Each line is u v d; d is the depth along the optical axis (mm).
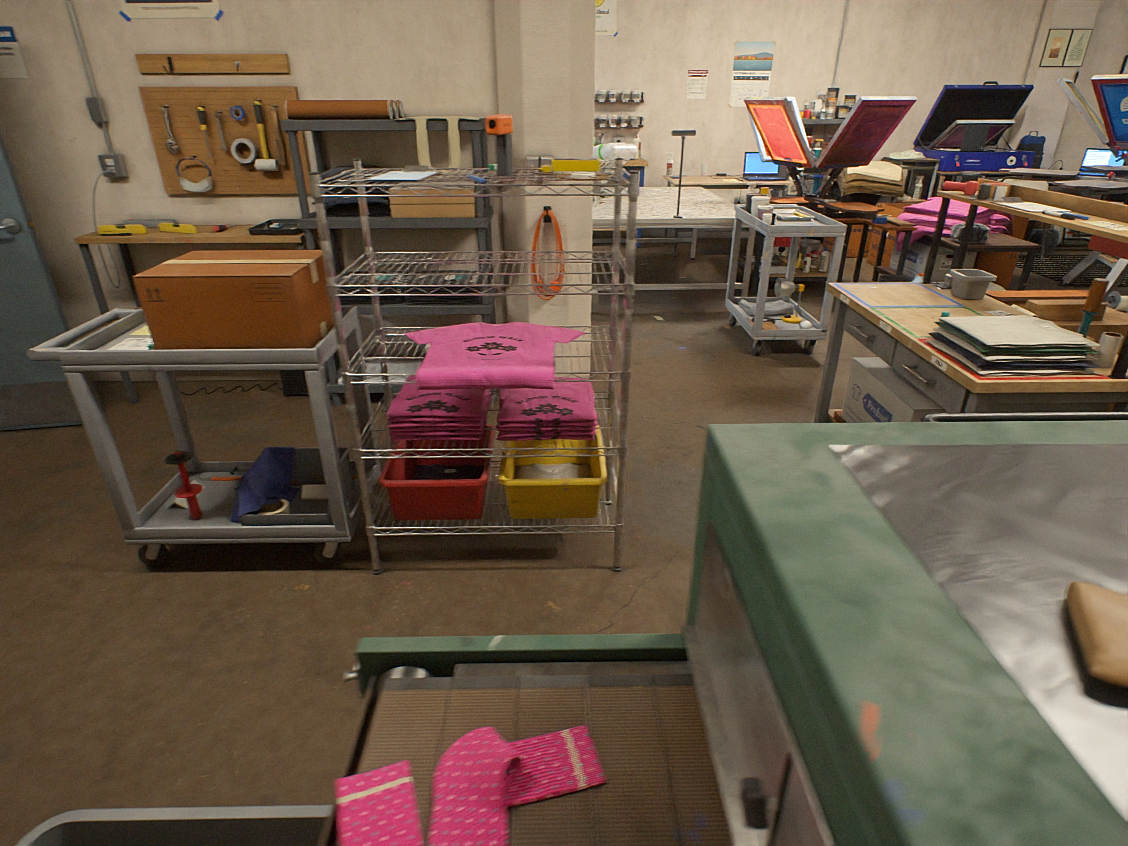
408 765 768
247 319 1957
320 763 1654
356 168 2121
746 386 3812
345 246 3581
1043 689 447
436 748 791
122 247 3535
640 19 6854
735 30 6911
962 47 7015
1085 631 486
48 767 1646
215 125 3285
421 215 3141
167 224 3317
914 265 5462
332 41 3155
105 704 1817
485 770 743
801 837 498
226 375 3901
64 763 1656
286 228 3400
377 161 3394
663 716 831
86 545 2465
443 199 3111
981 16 6892
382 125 2954
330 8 3096
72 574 2315
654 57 7009
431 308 3329
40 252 3020
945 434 788
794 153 5243
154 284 1906
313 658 1965
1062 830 362
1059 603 523
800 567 565
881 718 428
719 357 4239
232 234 3265
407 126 2958
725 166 7502
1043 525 619
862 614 514
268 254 2157
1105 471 708
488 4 3099
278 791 1587
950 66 7092
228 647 2005
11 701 1827
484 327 2350
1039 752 405
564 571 2324
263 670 1924
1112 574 555
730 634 695
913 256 5477
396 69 3212
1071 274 5733
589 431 2140
